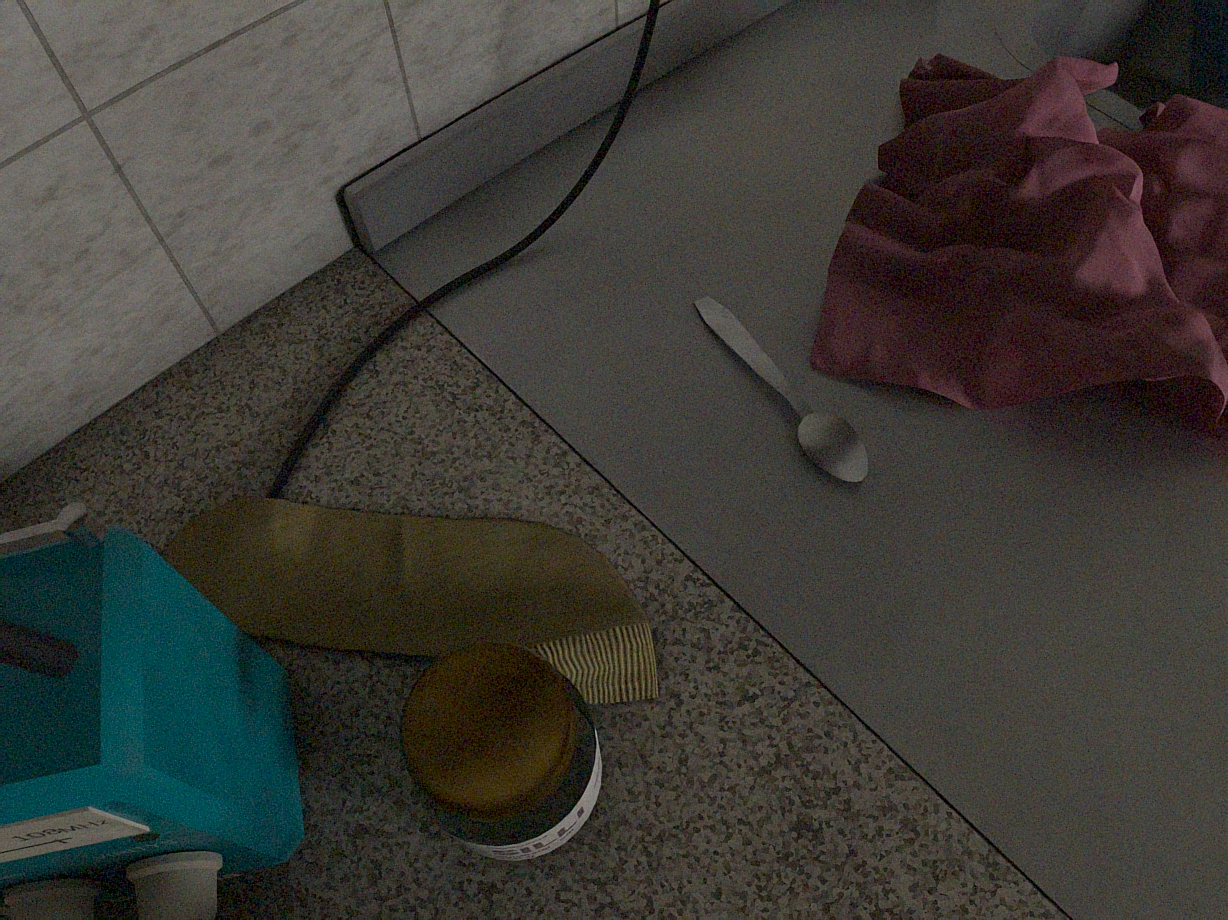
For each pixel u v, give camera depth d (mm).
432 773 283
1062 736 362
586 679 371
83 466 445
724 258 499
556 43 515
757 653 386
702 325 476
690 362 464
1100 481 421
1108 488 419
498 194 531
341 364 471
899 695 374
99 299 416
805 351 465
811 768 360
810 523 416
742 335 465
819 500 421
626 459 436
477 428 448
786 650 388
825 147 544
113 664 237
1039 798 350
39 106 337
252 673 331
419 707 294
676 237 508
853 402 448
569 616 387
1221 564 397
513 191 532
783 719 371
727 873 341
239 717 306
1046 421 439
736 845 347
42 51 324
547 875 343
